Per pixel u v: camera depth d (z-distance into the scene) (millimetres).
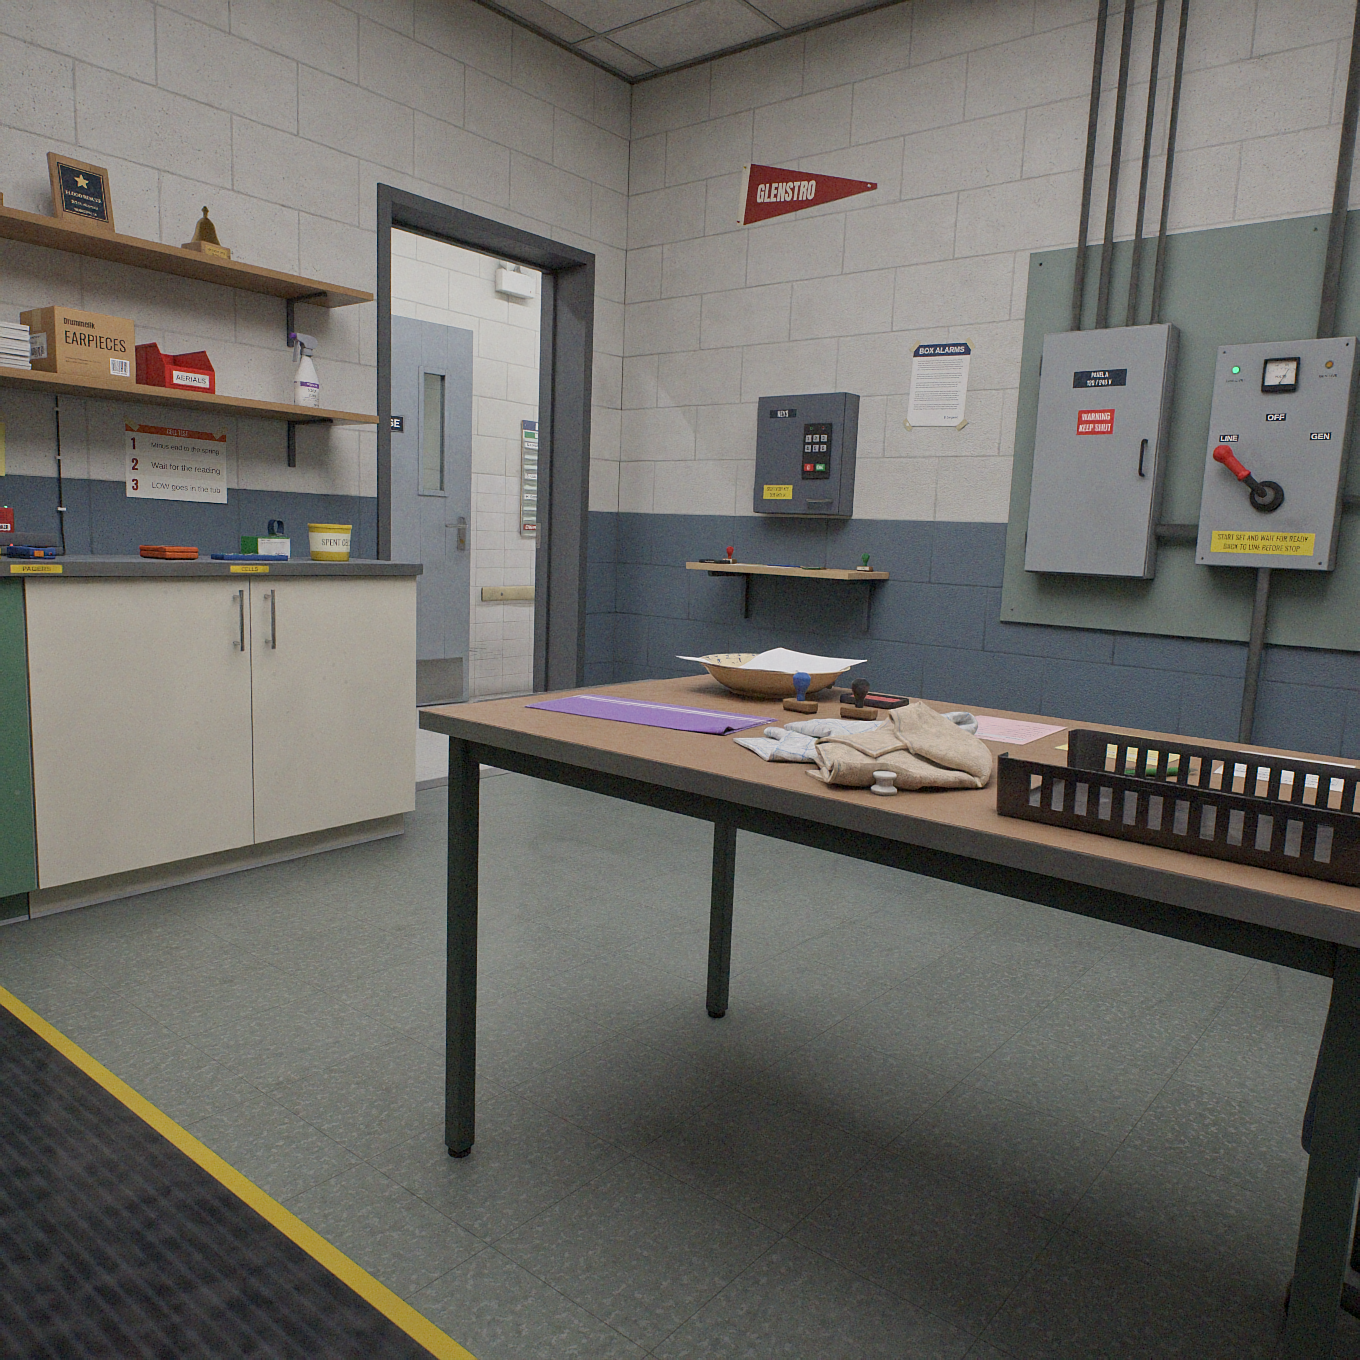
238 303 3259
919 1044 2193
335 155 3448
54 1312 1359
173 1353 1301
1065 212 3386
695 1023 2245
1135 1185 1734
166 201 3059
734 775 1275
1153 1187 1731
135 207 2996
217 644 2891
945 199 3632
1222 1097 2029
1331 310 2896
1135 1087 2053
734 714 1691
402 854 3308
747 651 4317
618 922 2808
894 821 1133
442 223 3853
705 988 2421
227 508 3309
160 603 2758
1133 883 981
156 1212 1563
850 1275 1493
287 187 3335
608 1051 2109
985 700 3694
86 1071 1947
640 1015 2272
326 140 3418
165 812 2834
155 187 3031
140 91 2970
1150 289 3229
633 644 4705
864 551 3942
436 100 3719
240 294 3260
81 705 2637
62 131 2833
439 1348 1327
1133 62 3223
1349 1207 921
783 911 2943
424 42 3655
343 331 3547
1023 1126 1898
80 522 2983
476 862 1678
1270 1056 2204
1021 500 3534
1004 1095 2003
